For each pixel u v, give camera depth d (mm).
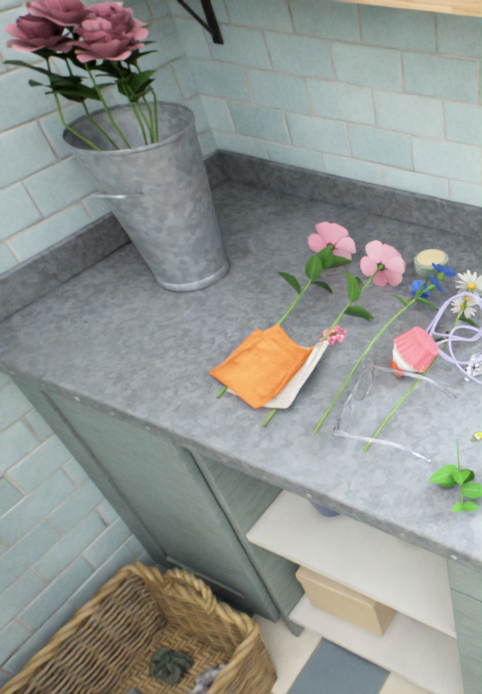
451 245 1274
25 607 1366
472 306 1129
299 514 1306
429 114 1175
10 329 1118
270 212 1388
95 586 1513
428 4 812
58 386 1020
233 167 1468
